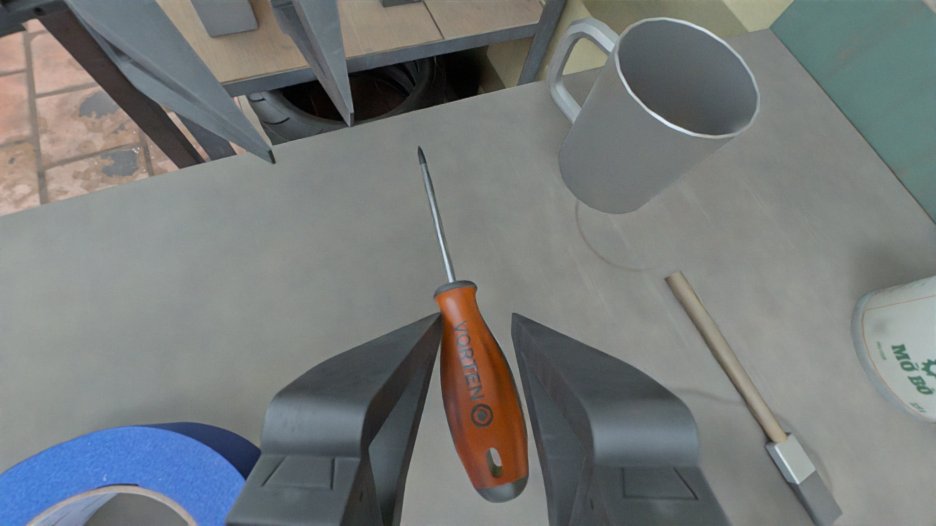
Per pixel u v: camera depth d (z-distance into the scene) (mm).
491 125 264
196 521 136
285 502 61
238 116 122
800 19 329
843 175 299
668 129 173
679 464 66
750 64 330
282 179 227
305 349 196
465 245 229
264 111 825
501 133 262
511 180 250
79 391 174
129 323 187
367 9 587
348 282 211
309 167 232
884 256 276
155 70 113
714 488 201
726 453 209
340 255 216
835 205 286
